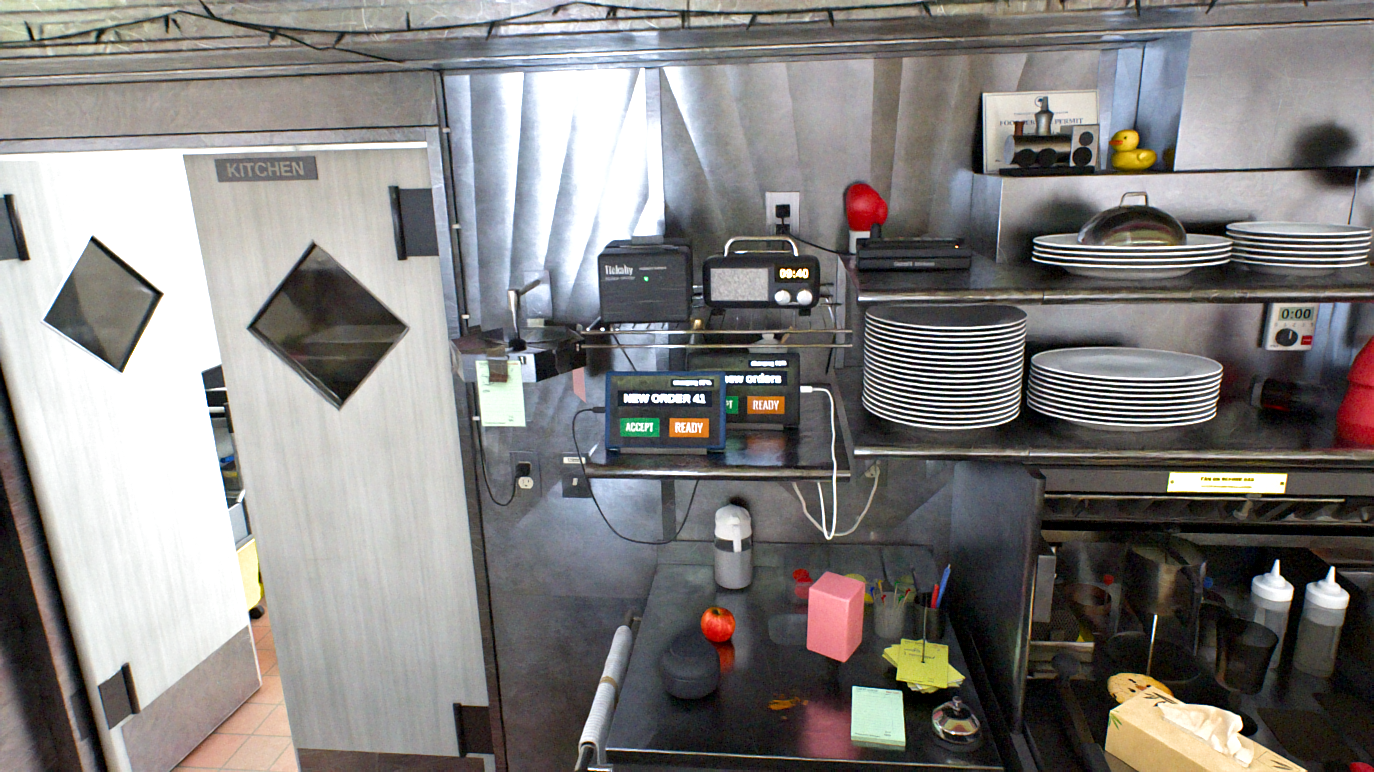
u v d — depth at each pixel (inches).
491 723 82.90
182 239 142.19
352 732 87.82
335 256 73.47
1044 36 54.19
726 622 62.90
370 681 85.75
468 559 80.53
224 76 66.60
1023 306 58.29
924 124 63.71
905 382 51.20
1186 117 55.15
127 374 93.26
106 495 90.91
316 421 78.15
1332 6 46.34
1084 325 58.21
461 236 69.98
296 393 77.57
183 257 142.43
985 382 51.36
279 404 78.07
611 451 55.56
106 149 70.69
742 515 69.96
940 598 63.62
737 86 64.38
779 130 64.95
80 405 87.55
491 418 61.62
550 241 69.30
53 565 86.64
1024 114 61.83
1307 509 59.18
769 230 66.99
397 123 67.55
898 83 63.11
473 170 68.34
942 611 62.43
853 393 61.61
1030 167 59.00
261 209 72.99
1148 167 57.99
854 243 64.26
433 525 79.90
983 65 62.14
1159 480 49.95
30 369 82.04
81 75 61.67
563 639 79.86
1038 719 54.18
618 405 55.65
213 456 106.42
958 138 63.73
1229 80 54.28
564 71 65.43
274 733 107.20
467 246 70.17
